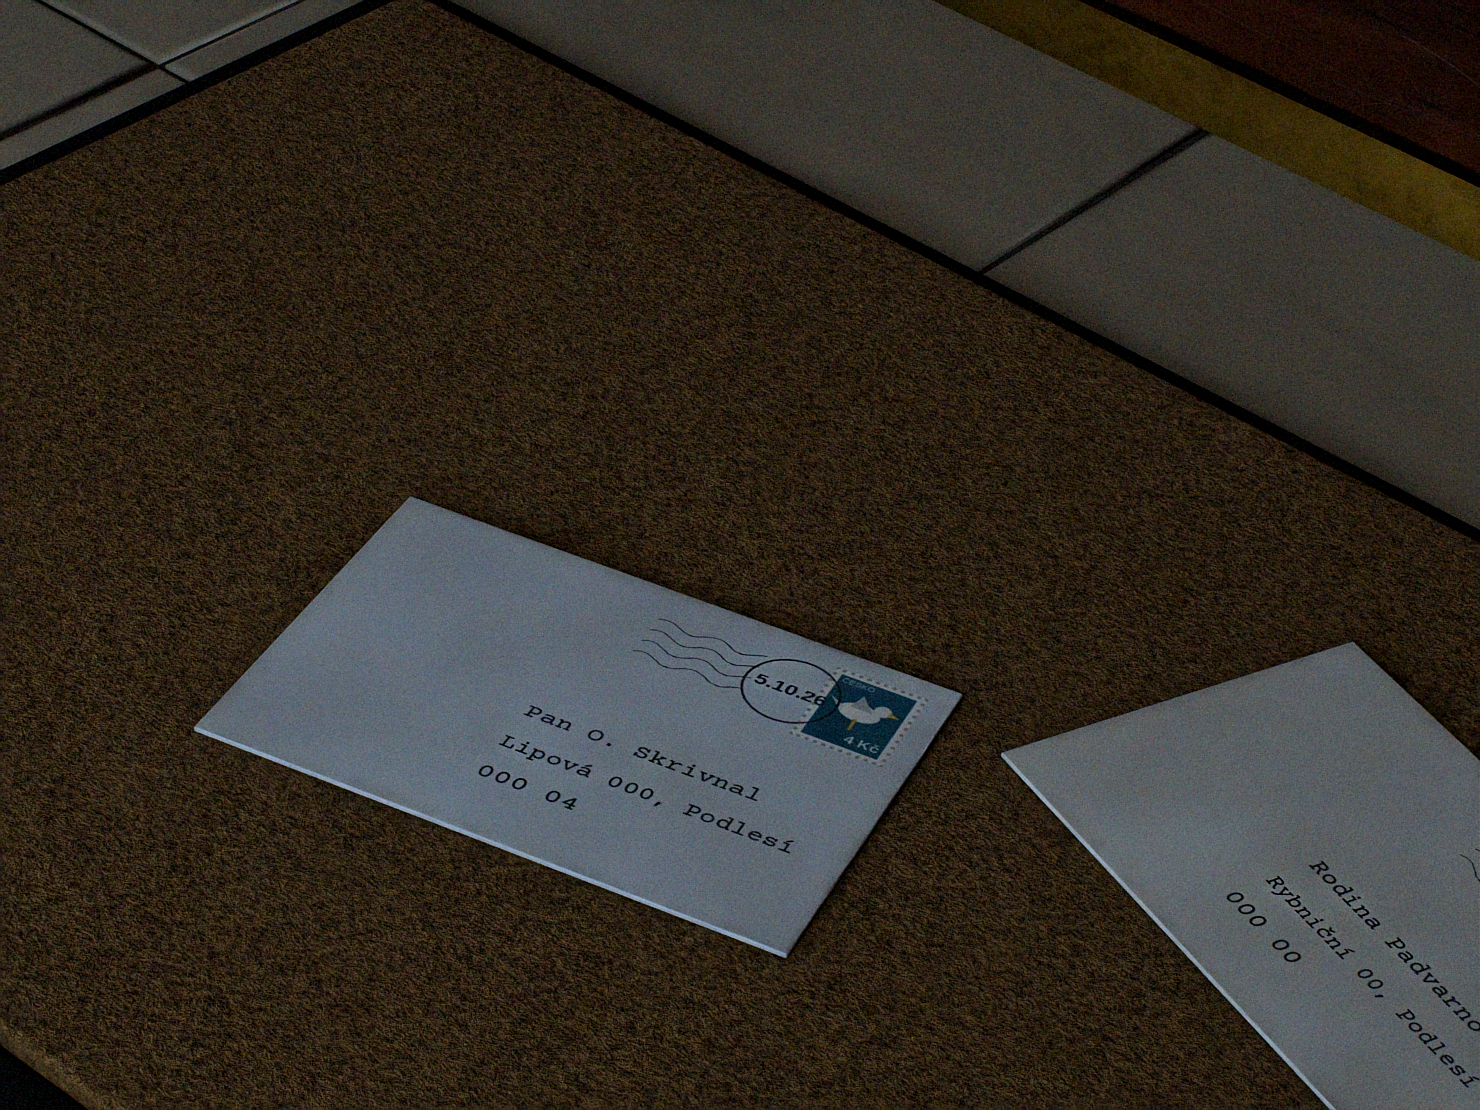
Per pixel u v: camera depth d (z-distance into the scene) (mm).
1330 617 1062
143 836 946
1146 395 1139
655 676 1011
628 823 965
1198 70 1287
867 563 1061
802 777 985
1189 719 1018
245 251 1154
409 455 1081
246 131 1207
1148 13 1291
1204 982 941
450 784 970
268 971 913
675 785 978
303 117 1217
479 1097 887
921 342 1150
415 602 1026
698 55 1293
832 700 1011
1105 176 1256
